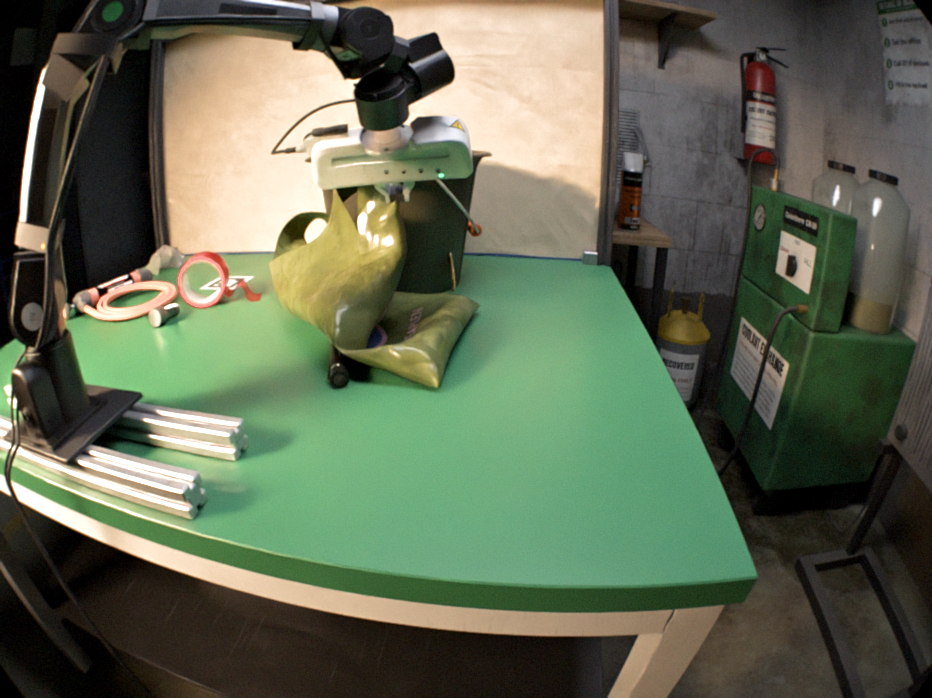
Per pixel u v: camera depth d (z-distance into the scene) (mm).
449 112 1019
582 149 1021
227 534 345
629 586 313
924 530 935
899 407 886
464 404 543
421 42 501
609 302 859
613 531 364
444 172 618
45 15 1534
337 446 465
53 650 723
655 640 361
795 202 1102
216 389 556
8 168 4416
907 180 1085
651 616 338
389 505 393
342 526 367
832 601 961
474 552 348
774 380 1241
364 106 508
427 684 682
